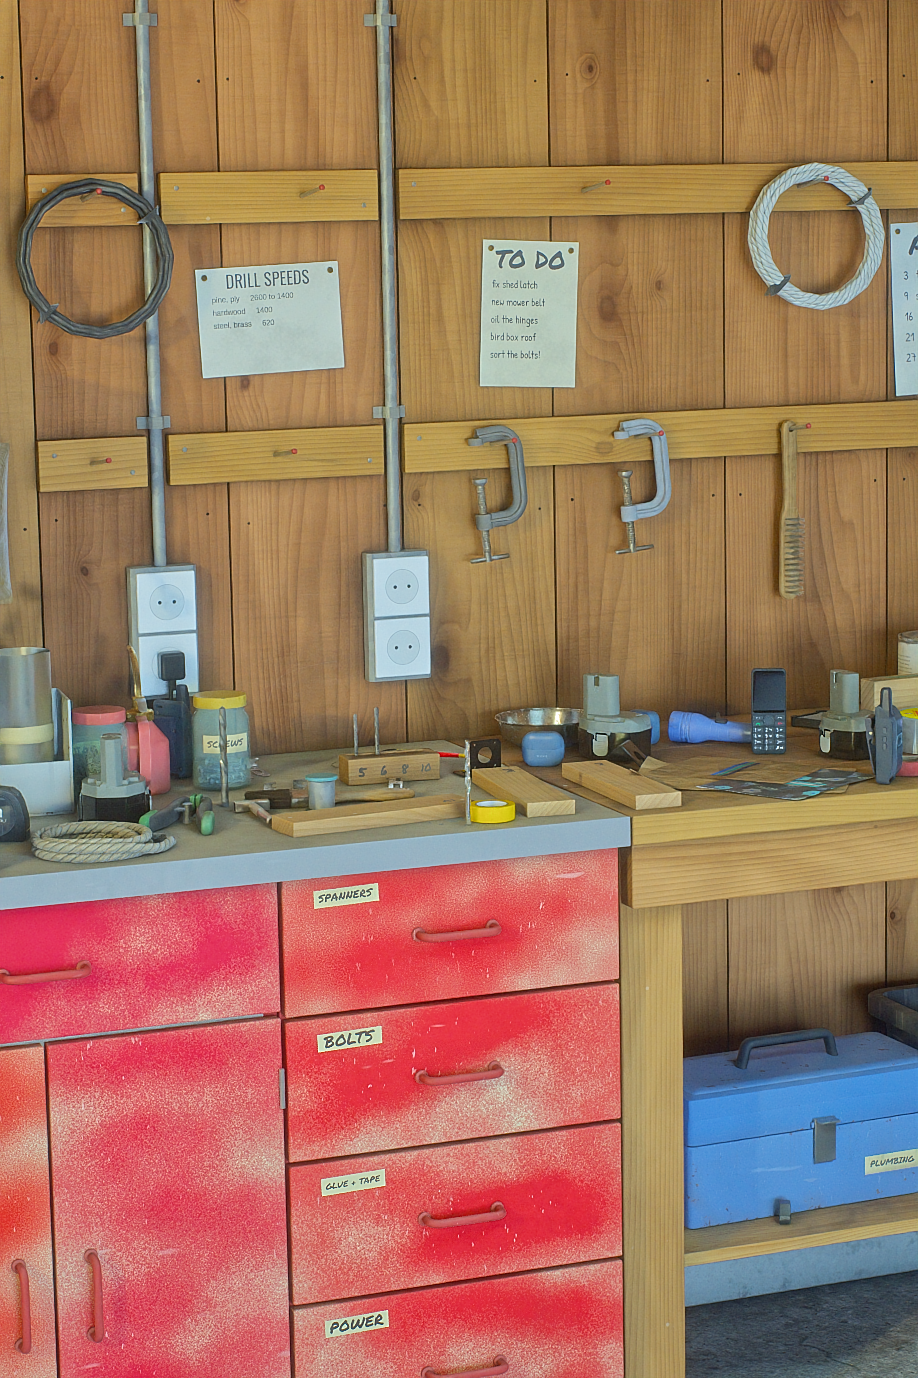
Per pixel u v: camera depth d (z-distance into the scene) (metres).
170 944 3.805
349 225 4.428
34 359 4.287
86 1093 3.791
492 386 4.540
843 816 4.098
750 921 4.816
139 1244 3.842
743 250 4.658
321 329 4.429
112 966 3.781
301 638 4.485
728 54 4.606
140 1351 3.862
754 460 4.712
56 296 4.287
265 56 4.349
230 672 4.452
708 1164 4.310
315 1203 3.922
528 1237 4.038
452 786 4.213
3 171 4.236
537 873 3.973
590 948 4.015
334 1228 3.936
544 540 4.603
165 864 3.762
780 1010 4.857
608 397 4.609
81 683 4.374
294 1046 3.883
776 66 4.637
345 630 4.508
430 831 3.915
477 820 3.960
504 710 4.617
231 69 4.334
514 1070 3.999
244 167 4.360
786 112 4.653
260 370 4.404
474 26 4.456
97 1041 3.787
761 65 4.628
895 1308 4.848
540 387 4.568
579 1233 4.065
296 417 4.437
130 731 4.183
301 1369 3.945
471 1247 4.010
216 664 4.443
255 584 4.448
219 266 4.366
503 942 3.969
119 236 4.308
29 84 4.234
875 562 4.812
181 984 3.817
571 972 4.010
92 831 3.886
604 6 4.524
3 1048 3.756
